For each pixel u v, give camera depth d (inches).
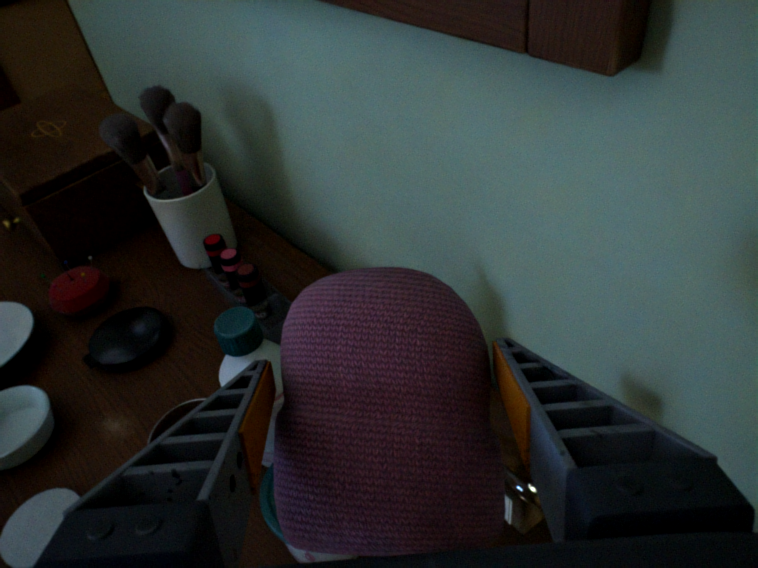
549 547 3.65
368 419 6.16
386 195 18.32
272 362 14.84
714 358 12.03
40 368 21.38
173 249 24.33
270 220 27.24
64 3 88.78
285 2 16.93
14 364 21.70
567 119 11.65
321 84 17.78
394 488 5.91
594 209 12.34
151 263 25.17
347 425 6.13
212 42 21.93
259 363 6.89
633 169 11.11
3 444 18.86
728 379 12.05
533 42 10.24
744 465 12.97
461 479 6.07
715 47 8.92
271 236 25.52
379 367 6.29
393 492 5.90
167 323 21.69
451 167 15.18
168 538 4.13
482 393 6.59
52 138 25.94
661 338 12.83
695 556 3.48
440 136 14.86
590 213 12.48
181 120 20.26
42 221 23.82
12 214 28.38
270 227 27.74
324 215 22.52
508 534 14.93
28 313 22.29
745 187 9.70
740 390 11.97
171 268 24.74
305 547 6.15
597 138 11.35
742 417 12.30
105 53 33.01
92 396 20.08
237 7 19.16
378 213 19.30
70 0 32.69
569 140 11.88
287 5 16.93
